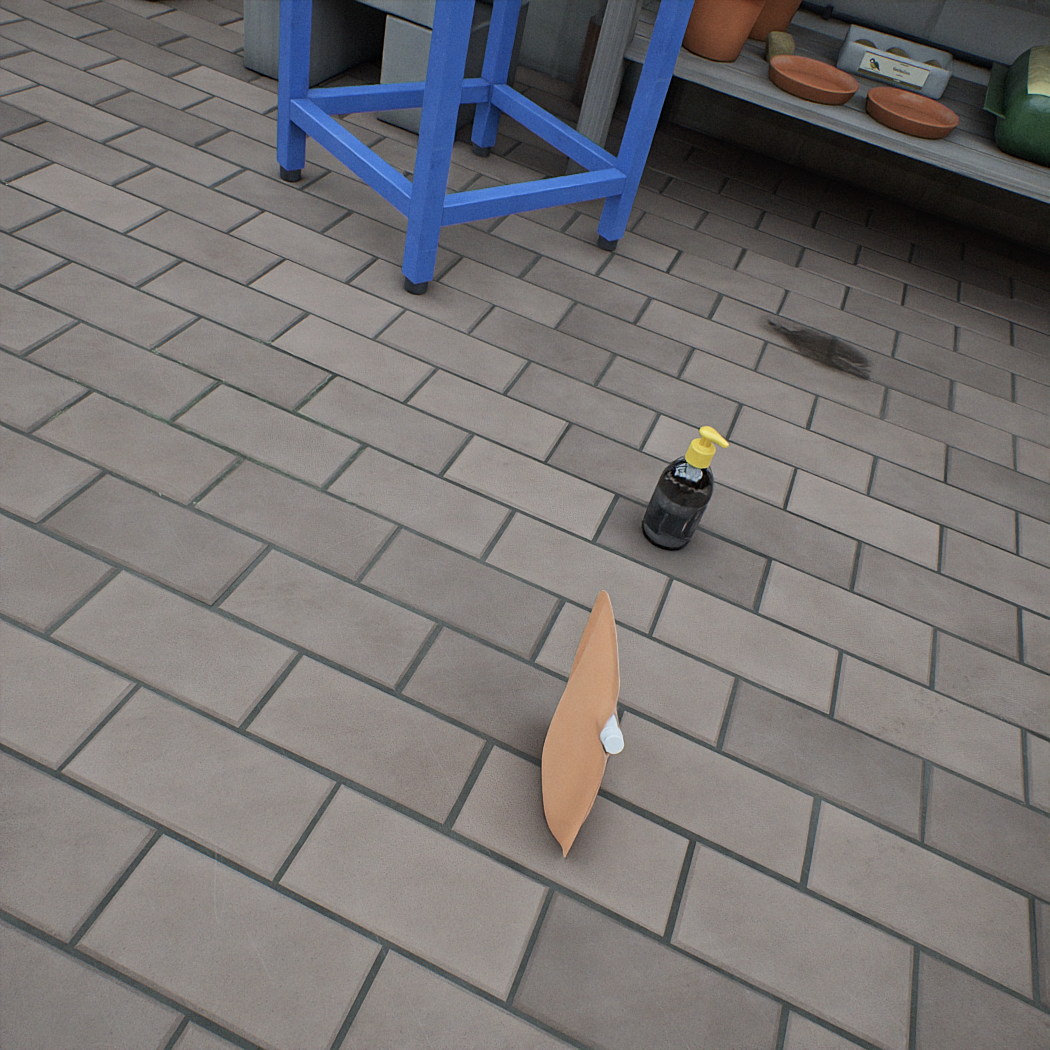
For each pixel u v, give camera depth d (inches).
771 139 84.37
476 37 70.63
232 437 43.45
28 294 48.02
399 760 33.15
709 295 63.60
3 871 27.87
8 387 42.68
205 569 37.45
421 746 33.73
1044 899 34.78
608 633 29.62
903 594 45.30
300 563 38.79
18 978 26.00
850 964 31.26
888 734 38.78
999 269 77.13
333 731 33.43
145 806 30.09
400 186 53.42
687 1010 29.05
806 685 39.76
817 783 36.23
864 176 83.37
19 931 26.86
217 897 28.56
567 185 58.36
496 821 32.24
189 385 45.48
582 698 30.13
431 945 28.83
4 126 59.64
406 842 30.99
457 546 41.41
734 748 36.58
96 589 35.85
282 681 34.57
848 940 31.84
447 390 49.64
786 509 48.44
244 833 30.12
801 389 57.40
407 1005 27.50
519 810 32.73
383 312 53.72
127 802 30.11
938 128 61.30
